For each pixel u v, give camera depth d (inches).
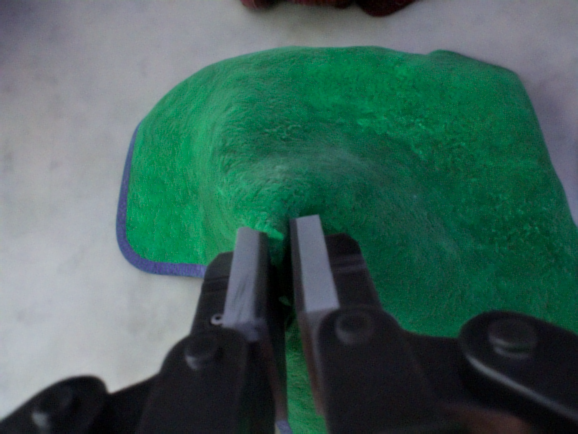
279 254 3.61
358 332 2.27
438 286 4.78
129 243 6.86
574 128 6.38
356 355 2.21
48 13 8.46
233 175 4.51
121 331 6.65
